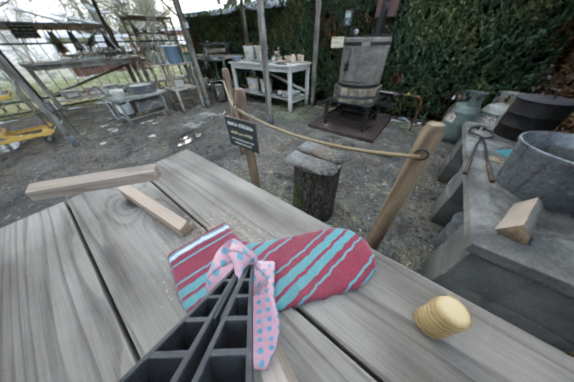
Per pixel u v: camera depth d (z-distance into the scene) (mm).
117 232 273
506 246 626
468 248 656
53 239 265
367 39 1965
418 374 153
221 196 331
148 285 213
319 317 185
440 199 1325
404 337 172
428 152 533
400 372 154
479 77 2272
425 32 2391
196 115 3338
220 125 2928
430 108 2869
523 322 706
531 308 660
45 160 2156
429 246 1187
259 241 256
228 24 4101
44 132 2473
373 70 2149
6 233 275
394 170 1862
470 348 165
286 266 217
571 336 628
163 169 404
